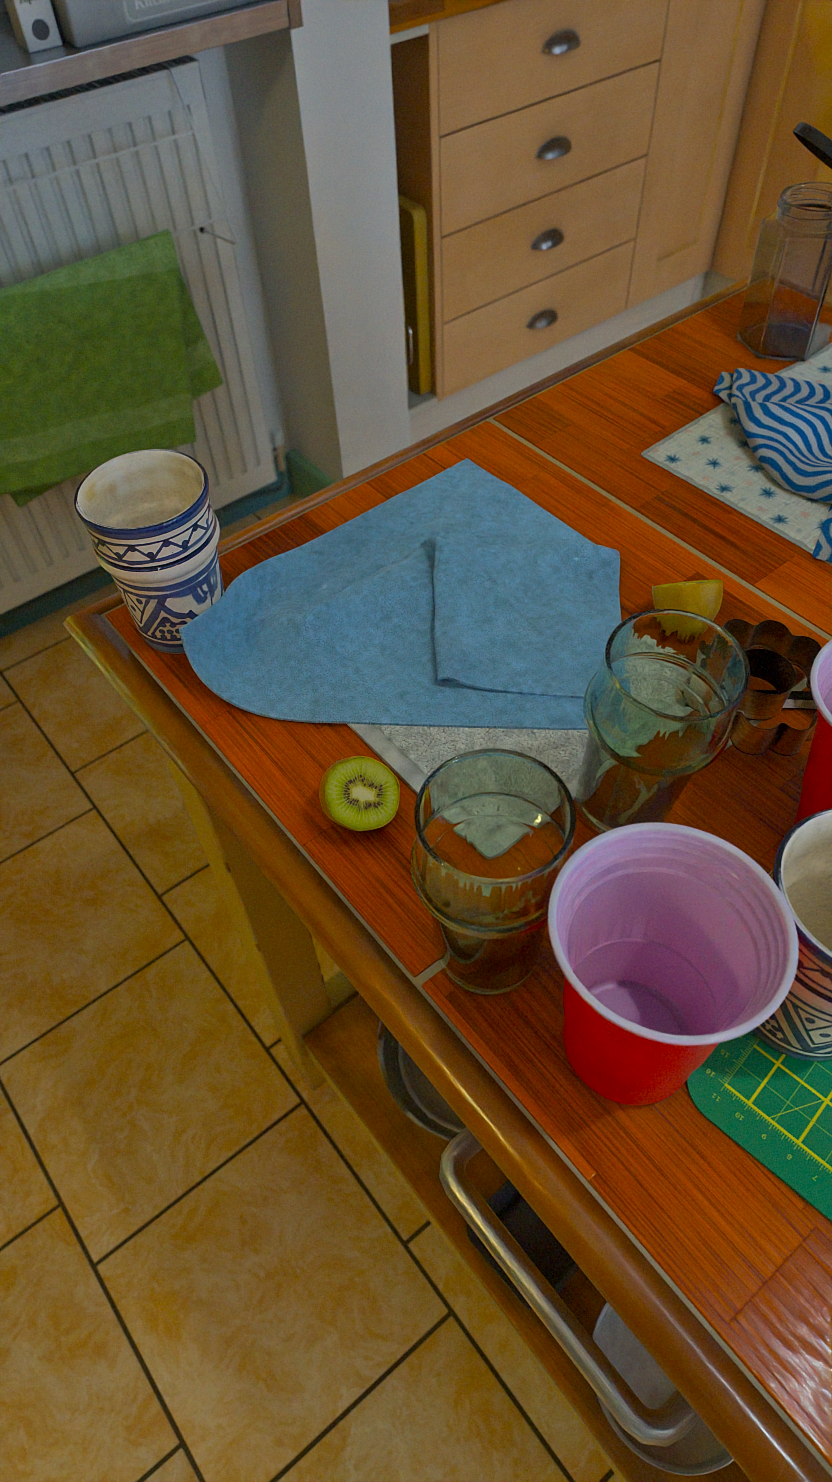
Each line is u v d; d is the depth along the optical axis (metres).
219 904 1.528
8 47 1.215
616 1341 0.966
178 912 1.522
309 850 0.532
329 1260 1.201
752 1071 0.444
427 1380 1.118
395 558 0.674
